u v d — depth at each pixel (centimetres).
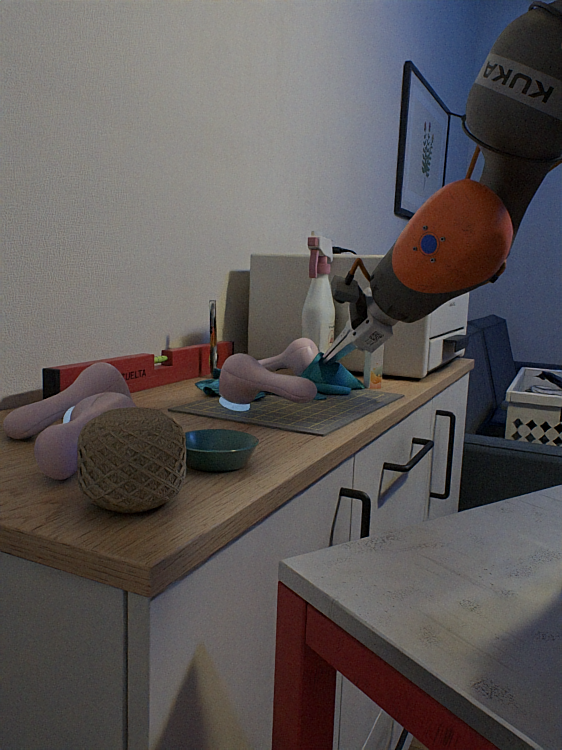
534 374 221.8
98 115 87.1
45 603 43.1
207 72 109.6
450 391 126.5
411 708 35.7
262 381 76.1
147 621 39.4
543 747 28.7
